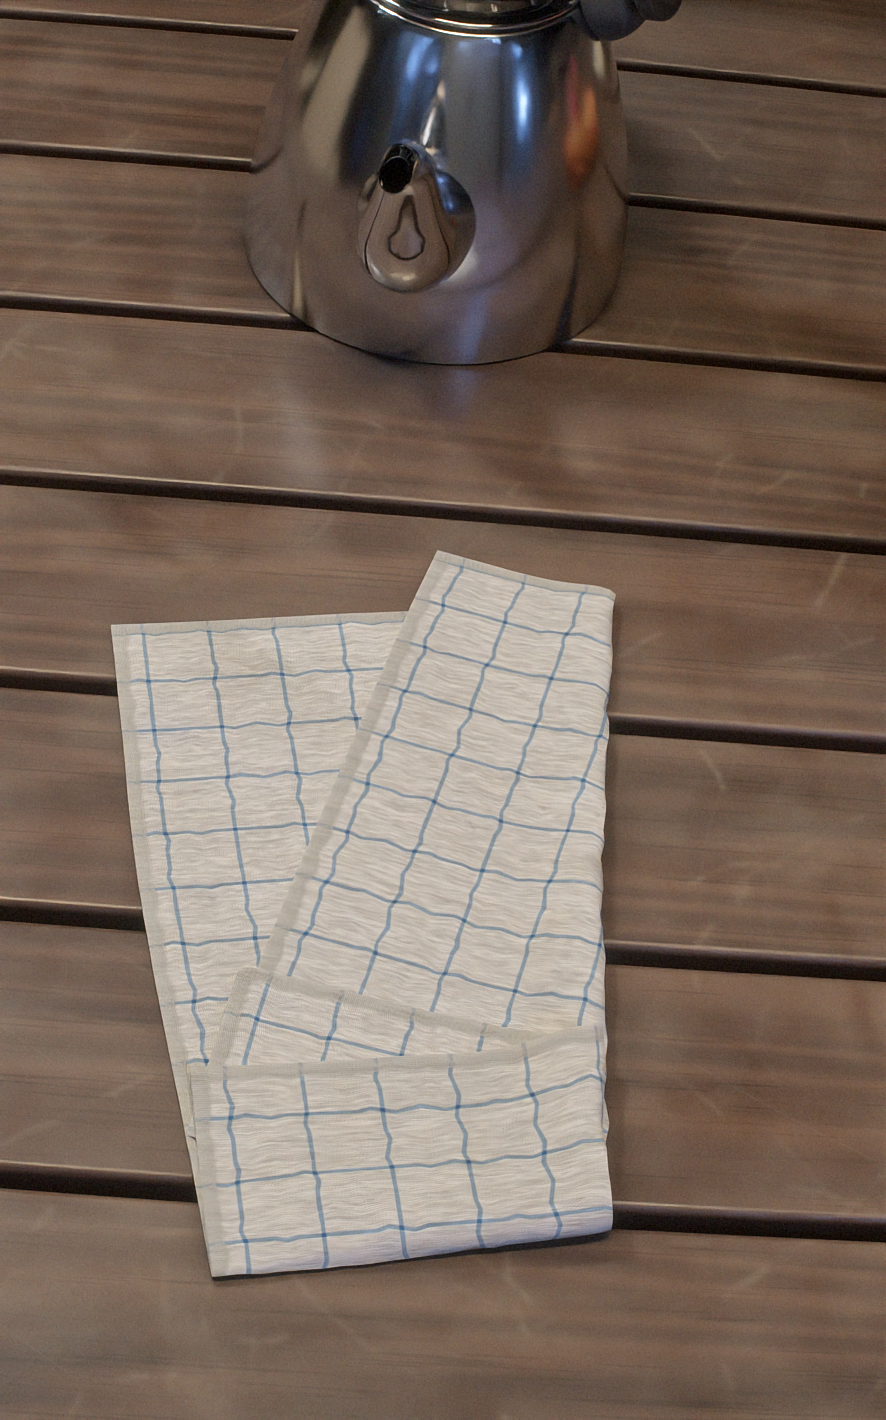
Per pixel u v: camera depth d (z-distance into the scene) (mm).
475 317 1039
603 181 1039
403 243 980
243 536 980
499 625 961
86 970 847
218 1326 770
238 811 894
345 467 1009
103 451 1002
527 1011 850
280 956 856
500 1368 770
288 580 968
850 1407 773
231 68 1169
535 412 1041
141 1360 760
